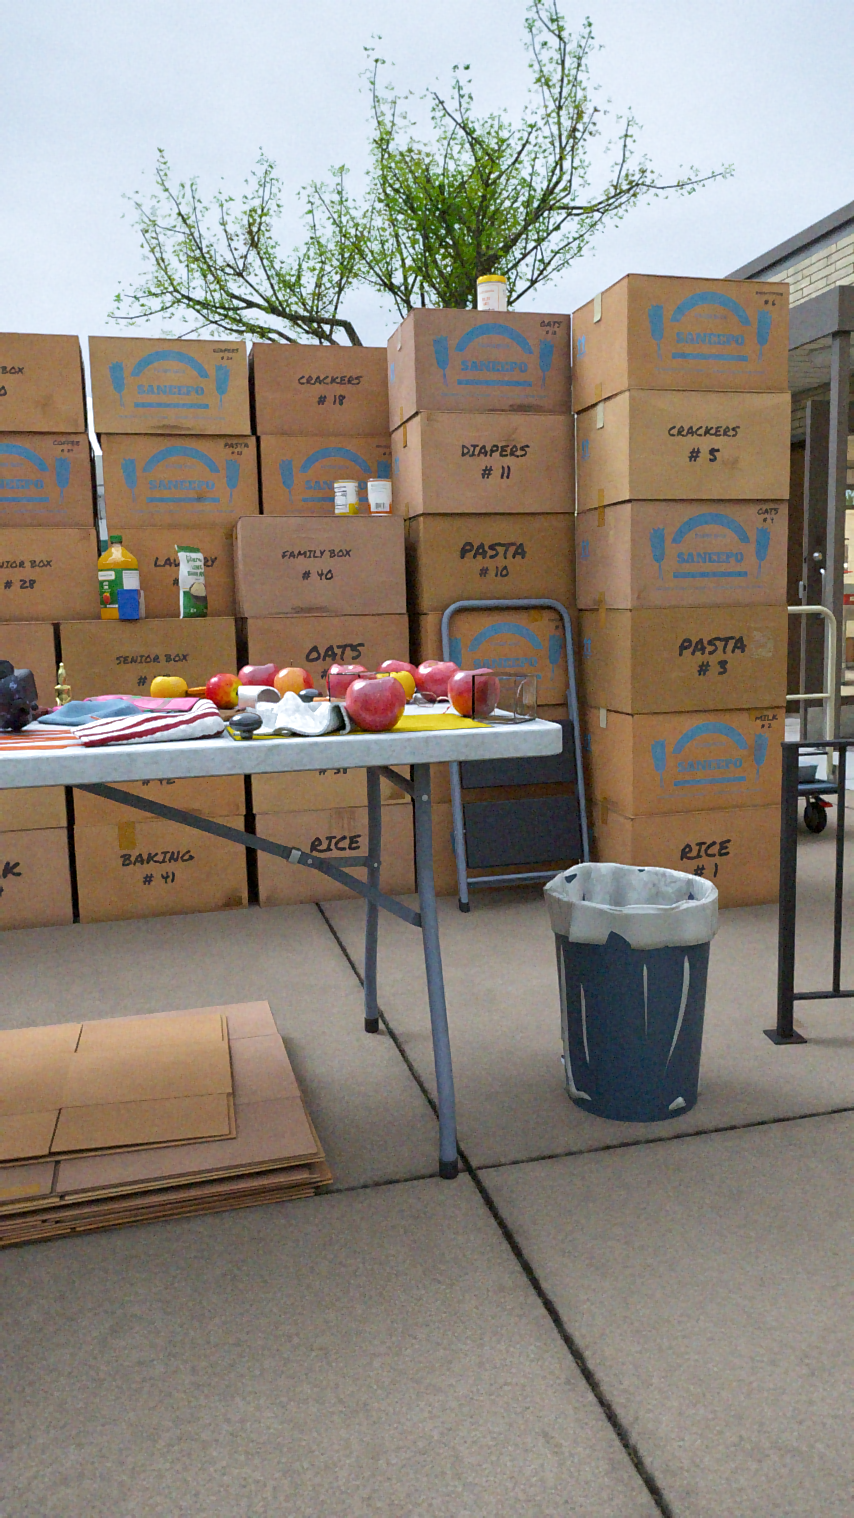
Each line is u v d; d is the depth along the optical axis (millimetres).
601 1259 1525
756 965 2741
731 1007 2462
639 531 3051
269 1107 1849
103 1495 1137
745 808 3234
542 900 3397
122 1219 1627
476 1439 1201
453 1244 1570
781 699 3220
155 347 3518
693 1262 1513
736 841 3238
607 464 3156
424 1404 1256
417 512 3357
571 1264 1516
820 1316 1393
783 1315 1396
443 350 3268
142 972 2803
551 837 3360
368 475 3734
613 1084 1923
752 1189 1697
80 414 3485
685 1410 1236
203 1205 1662
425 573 3336
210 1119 1787
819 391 7927
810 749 6680
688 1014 1914
